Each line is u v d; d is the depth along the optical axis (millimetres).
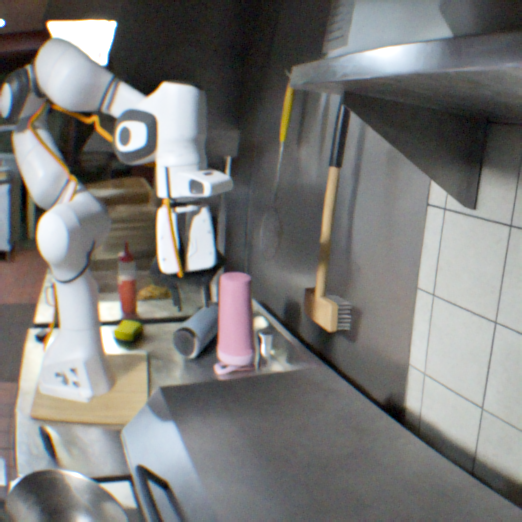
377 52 476
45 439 465
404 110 694
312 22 1253
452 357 858
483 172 802
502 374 779
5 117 477
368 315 1028
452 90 518
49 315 916
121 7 1172
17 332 2016
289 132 1317
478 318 813
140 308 1194
